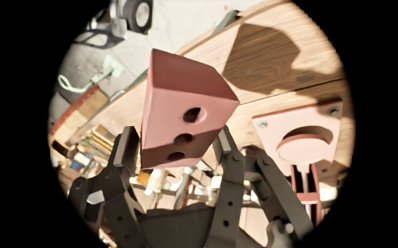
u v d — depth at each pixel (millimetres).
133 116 365
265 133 266
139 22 800
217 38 168
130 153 95
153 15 866
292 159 255
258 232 448
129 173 92
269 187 74
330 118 197
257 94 217
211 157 435
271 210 74
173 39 978
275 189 71
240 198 63
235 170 79
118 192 68
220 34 165
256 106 236
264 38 153
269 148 301
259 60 176
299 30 134
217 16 794
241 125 284
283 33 142
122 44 1096
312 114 202
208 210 65
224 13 771
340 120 193
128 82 1444
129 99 311
